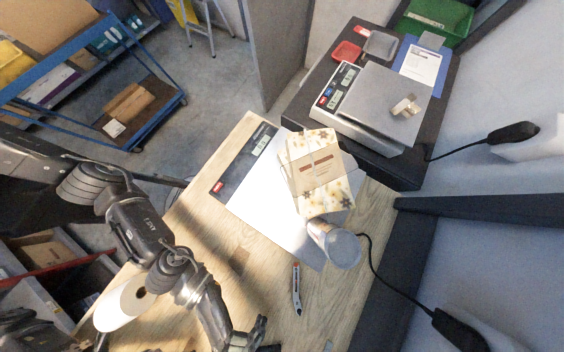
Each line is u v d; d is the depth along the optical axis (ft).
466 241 0.856
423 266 0.939
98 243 3.880
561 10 1.035
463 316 0.629
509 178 0.829
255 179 1.195
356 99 1.242
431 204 1.019
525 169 0.787
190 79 5.591
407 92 1.267
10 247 3.024
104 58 5.324
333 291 1.167
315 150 0.845
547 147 0.696
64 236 3.594
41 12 2.207
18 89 2.260
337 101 1.351
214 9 5.754
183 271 0.793
